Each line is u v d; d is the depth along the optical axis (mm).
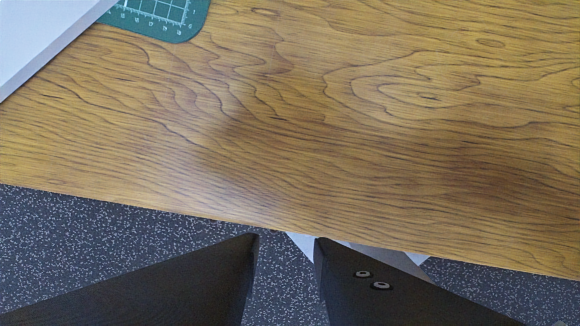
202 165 275
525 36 267
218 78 268
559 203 280
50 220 1206
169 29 261
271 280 1233
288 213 279
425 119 273
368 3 264
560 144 275
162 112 271
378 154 275
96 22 264
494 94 271
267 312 1245
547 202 280
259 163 275
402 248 283
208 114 271
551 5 265
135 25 261
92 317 52
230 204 278
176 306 59
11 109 269
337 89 270
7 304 1234
